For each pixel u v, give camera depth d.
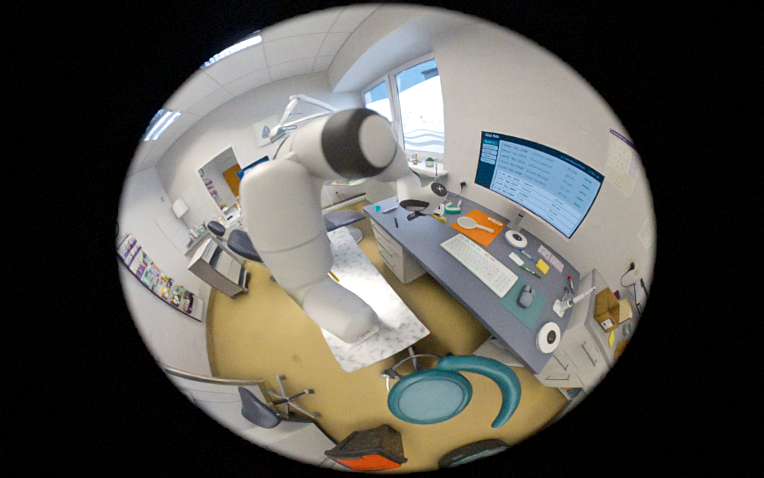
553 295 0.299
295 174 0.115
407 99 0.894
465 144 0.684
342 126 0.089
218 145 0.695
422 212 0.596
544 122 0.181
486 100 0.335
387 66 0.531
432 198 0.455
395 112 1.157
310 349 0.799
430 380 0.302
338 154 0.109
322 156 0.117
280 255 0.132
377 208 0.944
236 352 0.554
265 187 0.096
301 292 0.230
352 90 1.152
